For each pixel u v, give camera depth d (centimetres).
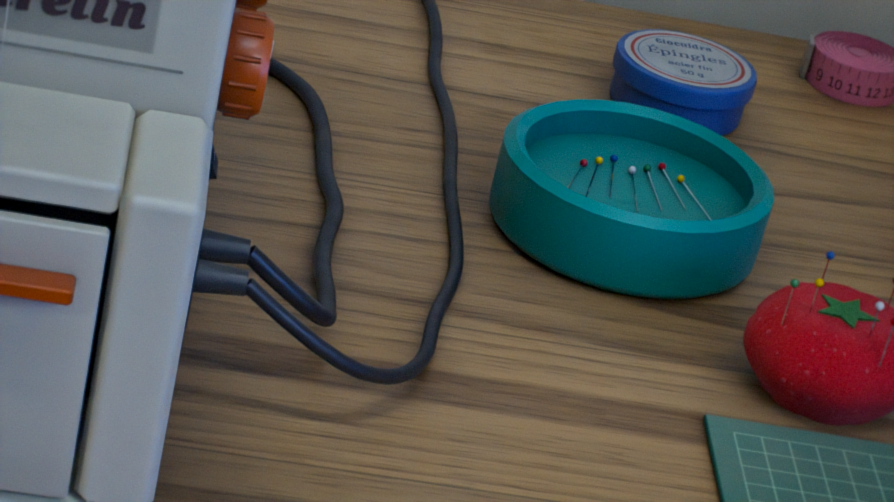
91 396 66.2
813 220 98.8
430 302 86.4
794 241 96.7
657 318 88.8
